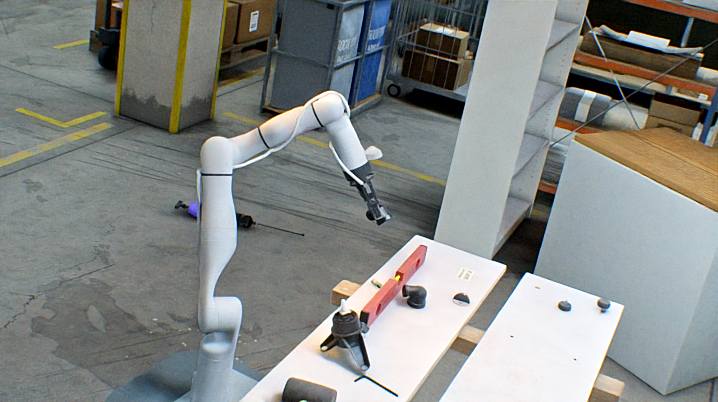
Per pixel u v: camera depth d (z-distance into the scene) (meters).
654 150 3.826
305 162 5.170
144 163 4.761
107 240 3.940
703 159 3.830
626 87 7.599
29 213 4.039
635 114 7.384
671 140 4.006
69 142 4.840
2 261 3.633
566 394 2.107
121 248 3.897
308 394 1.852
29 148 4.679
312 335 2.146
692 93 7.497
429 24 6.601
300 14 5.544
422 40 6.464
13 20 6.726
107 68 6.062
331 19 5.479
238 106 5.849
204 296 2.391
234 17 6.474
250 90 6.195
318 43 5.558
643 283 3.605
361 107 6.181
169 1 4.974
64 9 7.254
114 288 3.595
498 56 3.977
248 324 3.528
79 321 3.347
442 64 6.415
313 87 5.657
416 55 6.474
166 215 4.257
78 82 5.732
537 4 3.848
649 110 4.994
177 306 3.556
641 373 3.653
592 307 2.527
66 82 5.693
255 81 6.400
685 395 3.613
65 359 3.125
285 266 4.007
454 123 6.320
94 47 6.365
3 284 3.483
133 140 5.021
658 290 3.552
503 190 4.147
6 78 5.568
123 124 5.213
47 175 4.425
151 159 4.825
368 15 5.834
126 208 4.250
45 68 5.866
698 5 4.654
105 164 4.663
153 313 3.481
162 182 4.584
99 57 5.988
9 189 4.218
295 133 2.435
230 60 6.591
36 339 3.200
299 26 5.568
